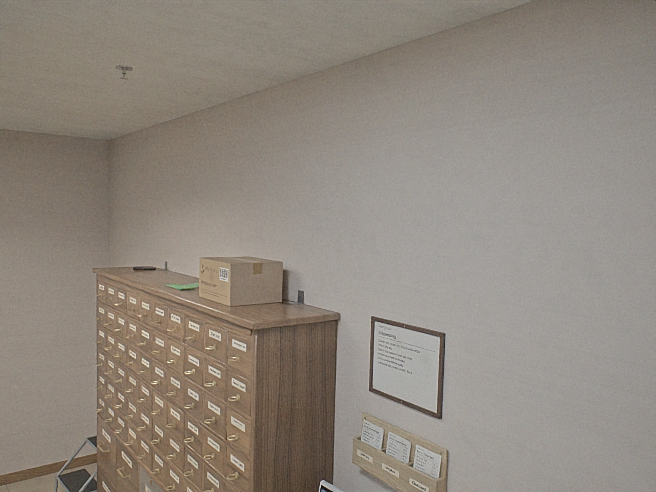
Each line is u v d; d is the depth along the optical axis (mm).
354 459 1937
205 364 2188
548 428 1400
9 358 4066
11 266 4033
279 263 2254
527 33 1425
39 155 4095
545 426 1406
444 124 1650
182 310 2360
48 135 4122
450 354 1650
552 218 1379
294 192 2298
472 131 1569
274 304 2210
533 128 1416
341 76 2035
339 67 2044
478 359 1568
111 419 3239
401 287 1809
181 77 2301
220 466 2099
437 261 1683
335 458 2111
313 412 2036
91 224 4354
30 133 4048
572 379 1346
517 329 1465
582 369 1325
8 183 3984
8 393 4078
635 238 1223
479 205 1555
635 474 1233
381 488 1906
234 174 2717
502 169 1493
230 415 2024
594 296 1299
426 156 1710
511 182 1471
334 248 2090
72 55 2017
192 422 2301
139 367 2827
